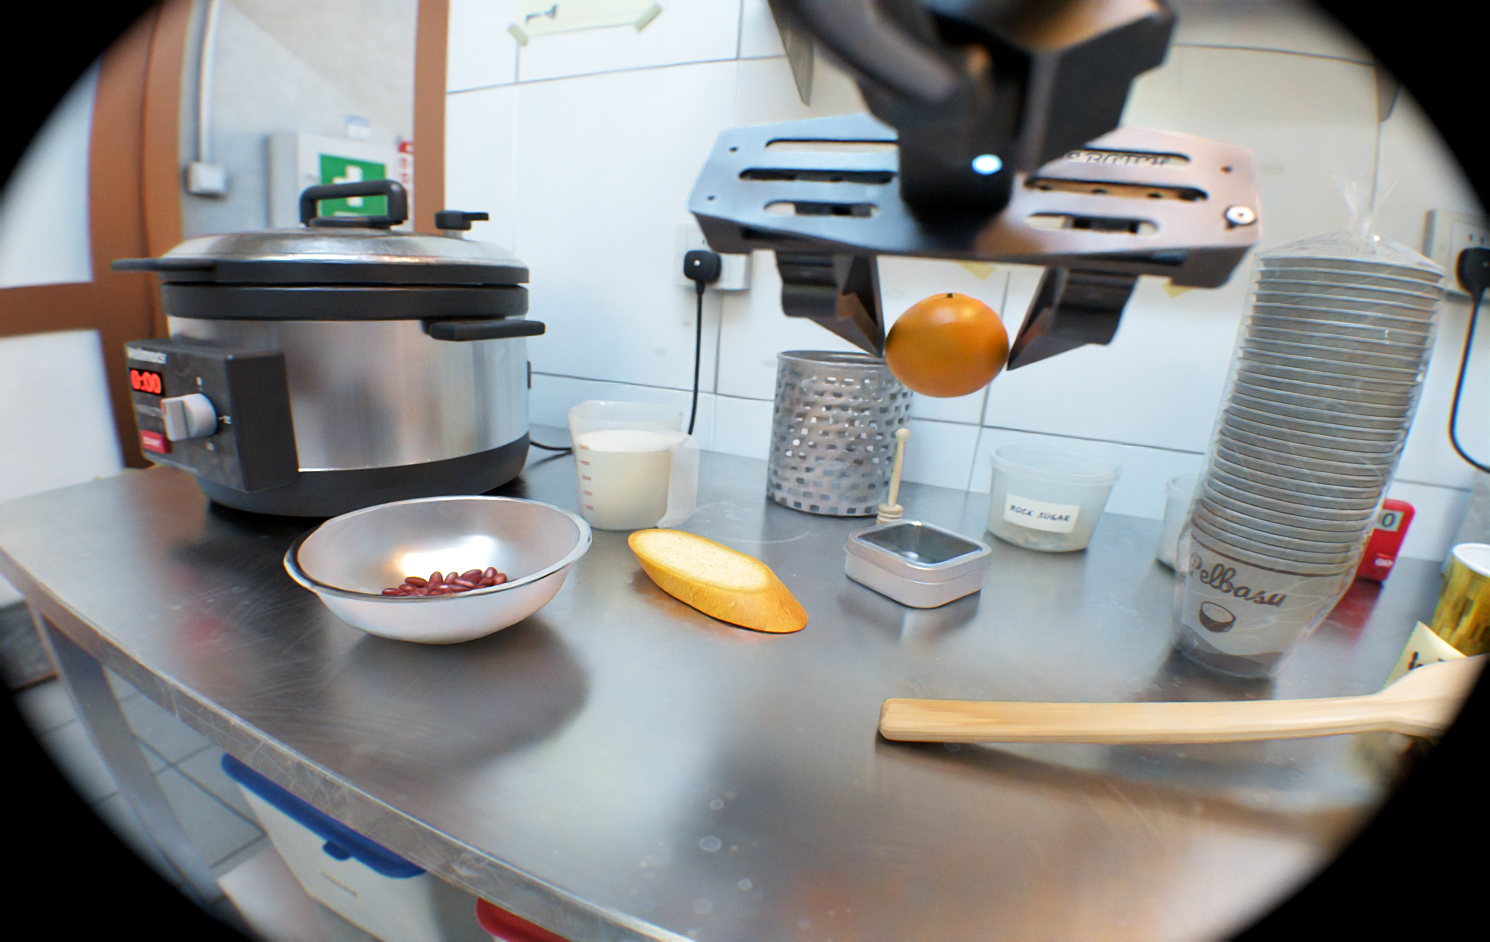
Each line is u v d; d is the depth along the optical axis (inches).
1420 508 21.57
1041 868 8.99
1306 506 12.44
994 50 4.35
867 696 13.43
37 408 46.81
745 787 10.68
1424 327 11.18
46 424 47.69
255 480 18.28
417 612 12.41
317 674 12.89
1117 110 4.94
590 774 10.78
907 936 7.83
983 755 11.65
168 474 24.52
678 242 29.48
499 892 9.02
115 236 49.23
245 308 17.77
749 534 21.99
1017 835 9.68
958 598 18.06
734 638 15.48
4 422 44.45
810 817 10.05
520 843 9.15
